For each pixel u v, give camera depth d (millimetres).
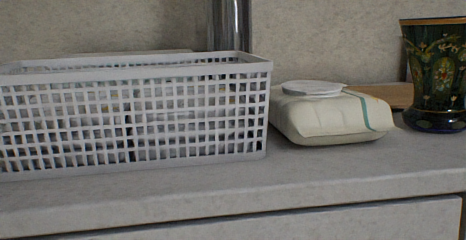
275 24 729
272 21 727
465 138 405
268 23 727
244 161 364
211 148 371
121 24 692
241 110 365
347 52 761
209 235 312
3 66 426
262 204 308
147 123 342
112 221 294
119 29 693
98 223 293
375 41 764
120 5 684
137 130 358
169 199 297
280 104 419
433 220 338
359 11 746
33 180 339
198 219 317
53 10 672
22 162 349
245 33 545
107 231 305
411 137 416
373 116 387
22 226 285
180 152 367
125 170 352
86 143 353
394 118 498
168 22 702
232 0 527
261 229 318
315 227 324
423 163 341
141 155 362
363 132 368
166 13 698
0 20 664
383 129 374
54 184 328
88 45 692
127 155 348
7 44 674
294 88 431
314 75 763
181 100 392
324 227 325
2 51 676
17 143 345
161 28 703
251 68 339
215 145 357
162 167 356
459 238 354
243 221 314
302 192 311
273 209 311
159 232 306
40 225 287
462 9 773
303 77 760
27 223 285
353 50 762
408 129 447
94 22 685
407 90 661
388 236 336
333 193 315
